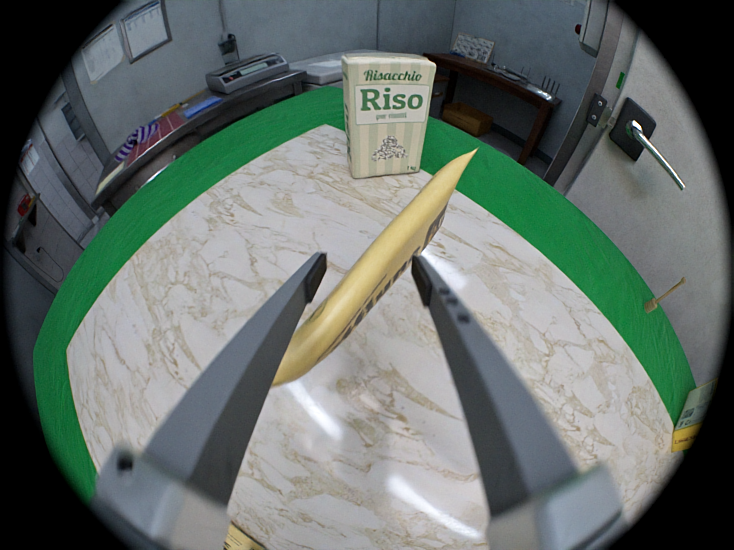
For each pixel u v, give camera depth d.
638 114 0.147
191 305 0.219
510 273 0.240
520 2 0.755
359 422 0.171
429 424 0.169
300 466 0.149
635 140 0.187
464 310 0.060
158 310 0.214
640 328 0.193
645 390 0.140
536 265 0.246
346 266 0.244
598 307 0.217
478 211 0.286
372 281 0.089
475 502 0.125
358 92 0.202
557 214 0.297
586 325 0.204
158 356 0.186
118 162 0.501
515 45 1.230
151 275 0.238
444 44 1.669
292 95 0.824
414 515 0.124
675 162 0.121
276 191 0.303
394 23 1.196
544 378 0.180
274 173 0.325
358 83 0.193
